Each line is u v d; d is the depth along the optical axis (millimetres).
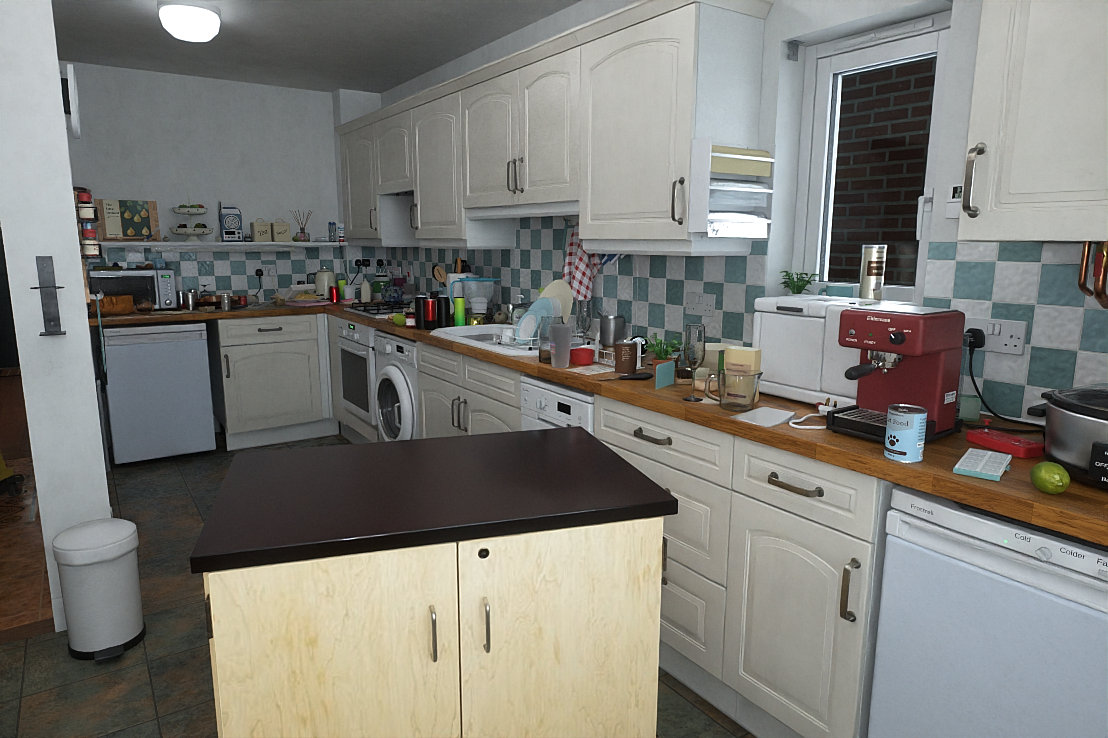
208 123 4685
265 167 4922
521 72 2986
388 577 1323
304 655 1300
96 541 2253
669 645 2119
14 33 2168
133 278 4282
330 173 5175
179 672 2235
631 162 2466
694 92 2206
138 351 4138
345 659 1325
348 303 4873
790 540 1714
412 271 4939
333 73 4501
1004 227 1430
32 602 2659
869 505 1522
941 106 2016
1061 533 1224
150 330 4151
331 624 1305
